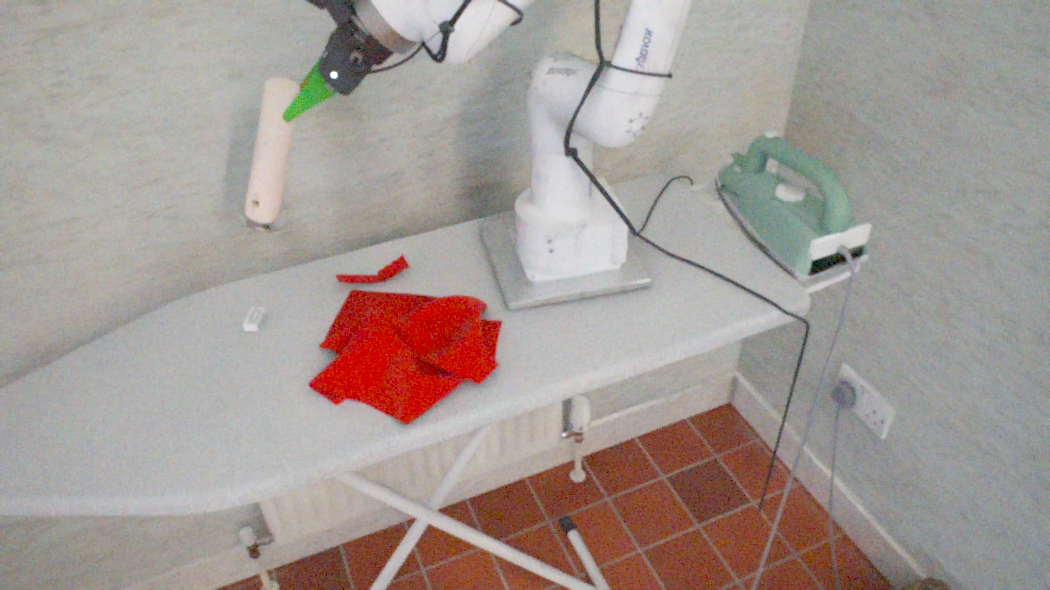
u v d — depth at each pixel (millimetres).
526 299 1009
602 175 1467
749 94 1500
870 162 1396
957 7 1150
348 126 1208
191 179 1155
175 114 1093
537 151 972
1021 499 1276
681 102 1444
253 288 1065
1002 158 1148
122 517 1469
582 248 1023
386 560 1713
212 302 1044
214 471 817
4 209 1071
